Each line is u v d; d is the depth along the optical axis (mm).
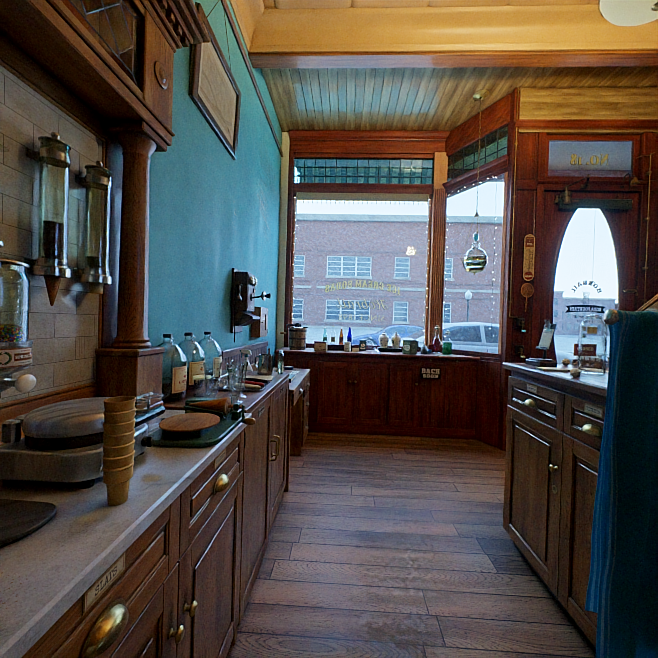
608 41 2572
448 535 1939
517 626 1362
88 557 482
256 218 3130
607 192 3282
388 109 3655
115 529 547
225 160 2315
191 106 1804
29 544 506
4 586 427
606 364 1773
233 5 2340
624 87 3220
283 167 4155
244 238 2788
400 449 3256
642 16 1482
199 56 1797
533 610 1442
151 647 660
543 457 1526
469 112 3666
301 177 4474
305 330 3844
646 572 733
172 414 1210
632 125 3196
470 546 1848
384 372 3634
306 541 1848
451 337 6667
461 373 3617
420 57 2701
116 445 605
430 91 3355
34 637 382
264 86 3273
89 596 486
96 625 502
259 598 1460
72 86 953
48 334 935
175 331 1706
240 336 2761
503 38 2602
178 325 1735
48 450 670
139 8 1059
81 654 476
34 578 441
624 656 708
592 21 2515
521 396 1731
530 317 3305
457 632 1327
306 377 3142
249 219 2912
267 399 1677
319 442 3380
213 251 2156
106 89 961
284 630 1313
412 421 3625
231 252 2488
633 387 720
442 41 2627
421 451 3221
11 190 821
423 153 4108
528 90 3261
